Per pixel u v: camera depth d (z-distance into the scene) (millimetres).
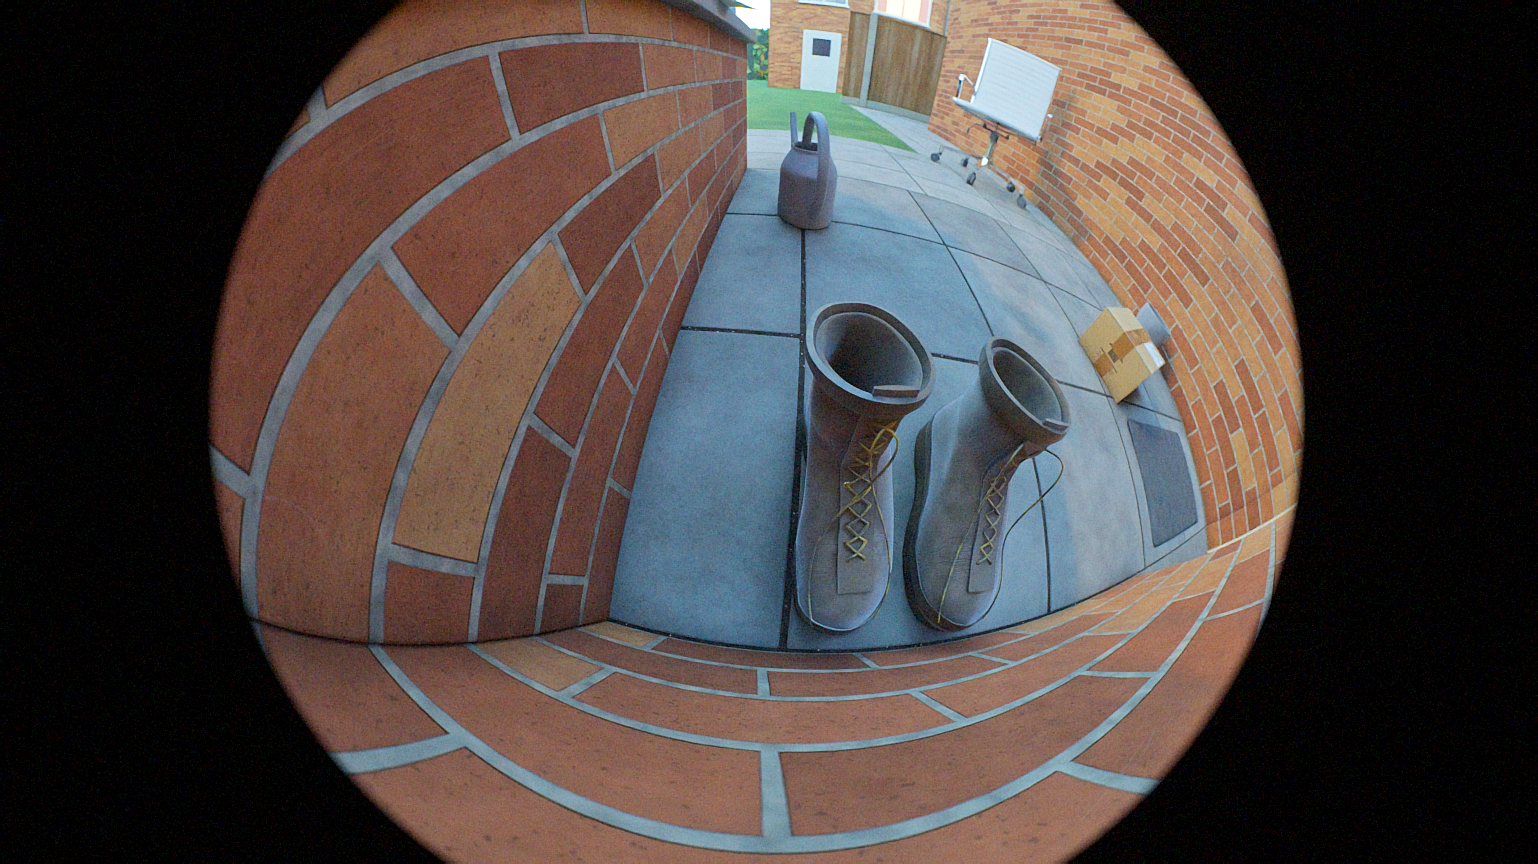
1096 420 438
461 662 79
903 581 326
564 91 113
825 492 278
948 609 251
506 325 150
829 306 274
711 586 328
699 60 290
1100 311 674
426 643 70
